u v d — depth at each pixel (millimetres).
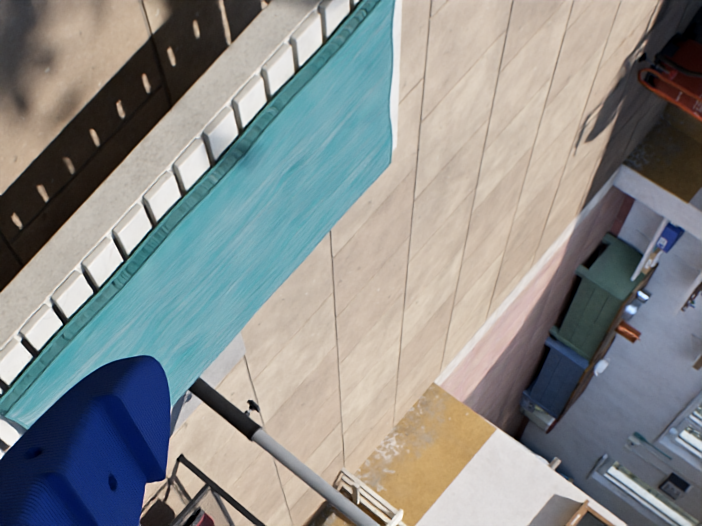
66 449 80
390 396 5233
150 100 1902
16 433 1701
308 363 3755
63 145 1787
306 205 1928
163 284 1667
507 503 5638
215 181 1613
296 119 1658
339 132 1824
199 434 3325
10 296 1547
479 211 4254
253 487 4282
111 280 1595
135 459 91
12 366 1552
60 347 1571
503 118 3680
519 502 5629
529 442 11898
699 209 5947
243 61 1590
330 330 3704
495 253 4998
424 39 2690
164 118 1586
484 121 3531
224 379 3181
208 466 3618
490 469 5705
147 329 1747
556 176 4953
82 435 82
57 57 1627
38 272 1550
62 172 1835
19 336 1542
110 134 1874
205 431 3352
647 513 11151
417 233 3769
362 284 3647
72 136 1790
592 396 9771
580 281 7971
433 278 4383
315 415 4315
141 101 1883
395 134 2157
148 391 90
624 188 6280
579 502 5579
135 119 1904
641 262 6942
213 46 1948
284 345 3412
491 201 4301
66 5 1567
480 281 5140
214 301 1877
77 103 1742
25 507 76
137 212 1550
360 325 3965
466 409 5823
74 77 1691
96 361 1658
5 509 77
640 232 7177
